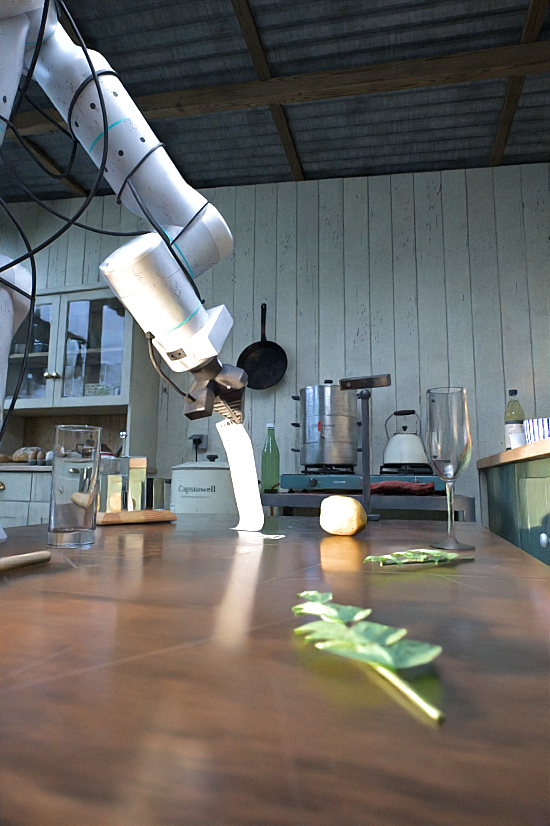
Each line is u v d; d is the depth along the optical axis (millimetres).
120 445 2628
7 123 645
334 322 2423
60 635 263
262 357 2483
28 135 2474
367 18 1690
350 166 2477
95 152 731
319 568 479
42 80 708
